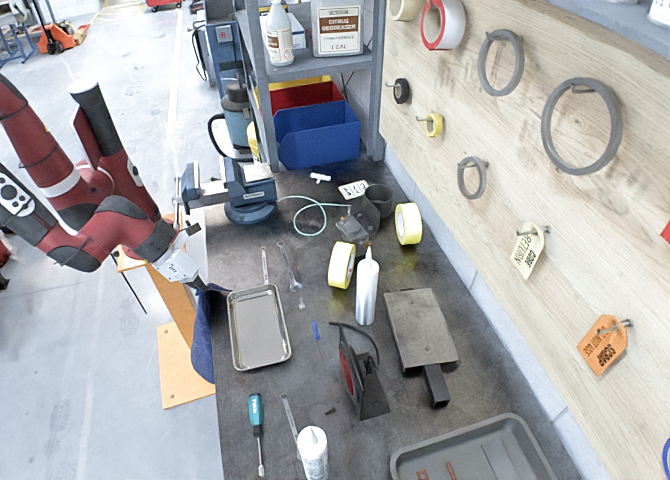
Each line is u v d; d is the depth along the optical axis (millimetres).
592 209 608
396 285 1160
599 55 532
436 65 1003
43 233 773
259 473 797
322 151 1673
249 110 3029
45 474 1574
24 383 1900
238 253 1283
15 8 5146
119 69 4988
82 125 1022
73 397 1849
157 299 2282
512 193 809
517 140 760
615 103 495
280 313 1076
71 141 3688
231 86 3023
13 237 2726
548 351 780
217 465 1620
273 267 1232
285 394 932
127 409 1807
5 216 743
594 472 730
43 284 2392
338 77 2080
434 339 988
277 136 1809
